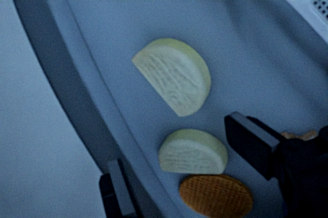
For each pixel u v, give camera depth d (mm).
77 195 131
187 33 199
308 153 85
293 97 180
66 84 211
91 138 216
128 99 248
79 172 139
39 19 203
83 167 143
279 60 176
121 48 230
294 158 85
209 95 210
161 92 202
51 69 202
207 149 206
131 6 211
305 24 161
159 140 251
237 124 118
